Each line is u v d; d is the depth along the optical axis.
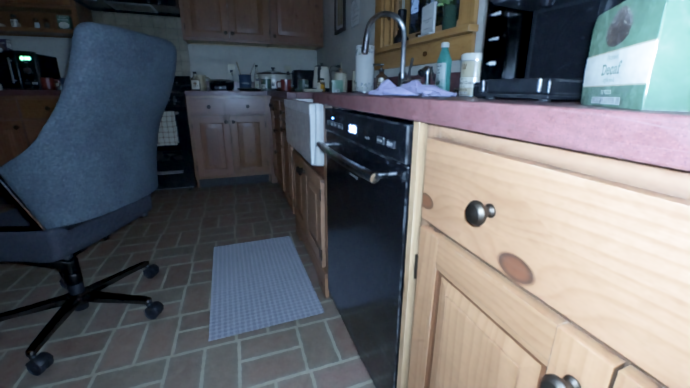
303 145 1.412
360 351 0.983
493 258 0.418
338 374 1.054
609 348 0.305
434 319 0.582
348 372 1.063
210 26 2.882
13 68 2.384
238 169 3.043
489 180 0.414
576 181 0.304
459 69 1.364
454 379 0.525
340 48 2.818
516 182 0.372
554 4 0.621
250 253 1.822
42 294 1.426
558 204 0.324
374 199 0.773
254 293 1.463
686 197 0.241
